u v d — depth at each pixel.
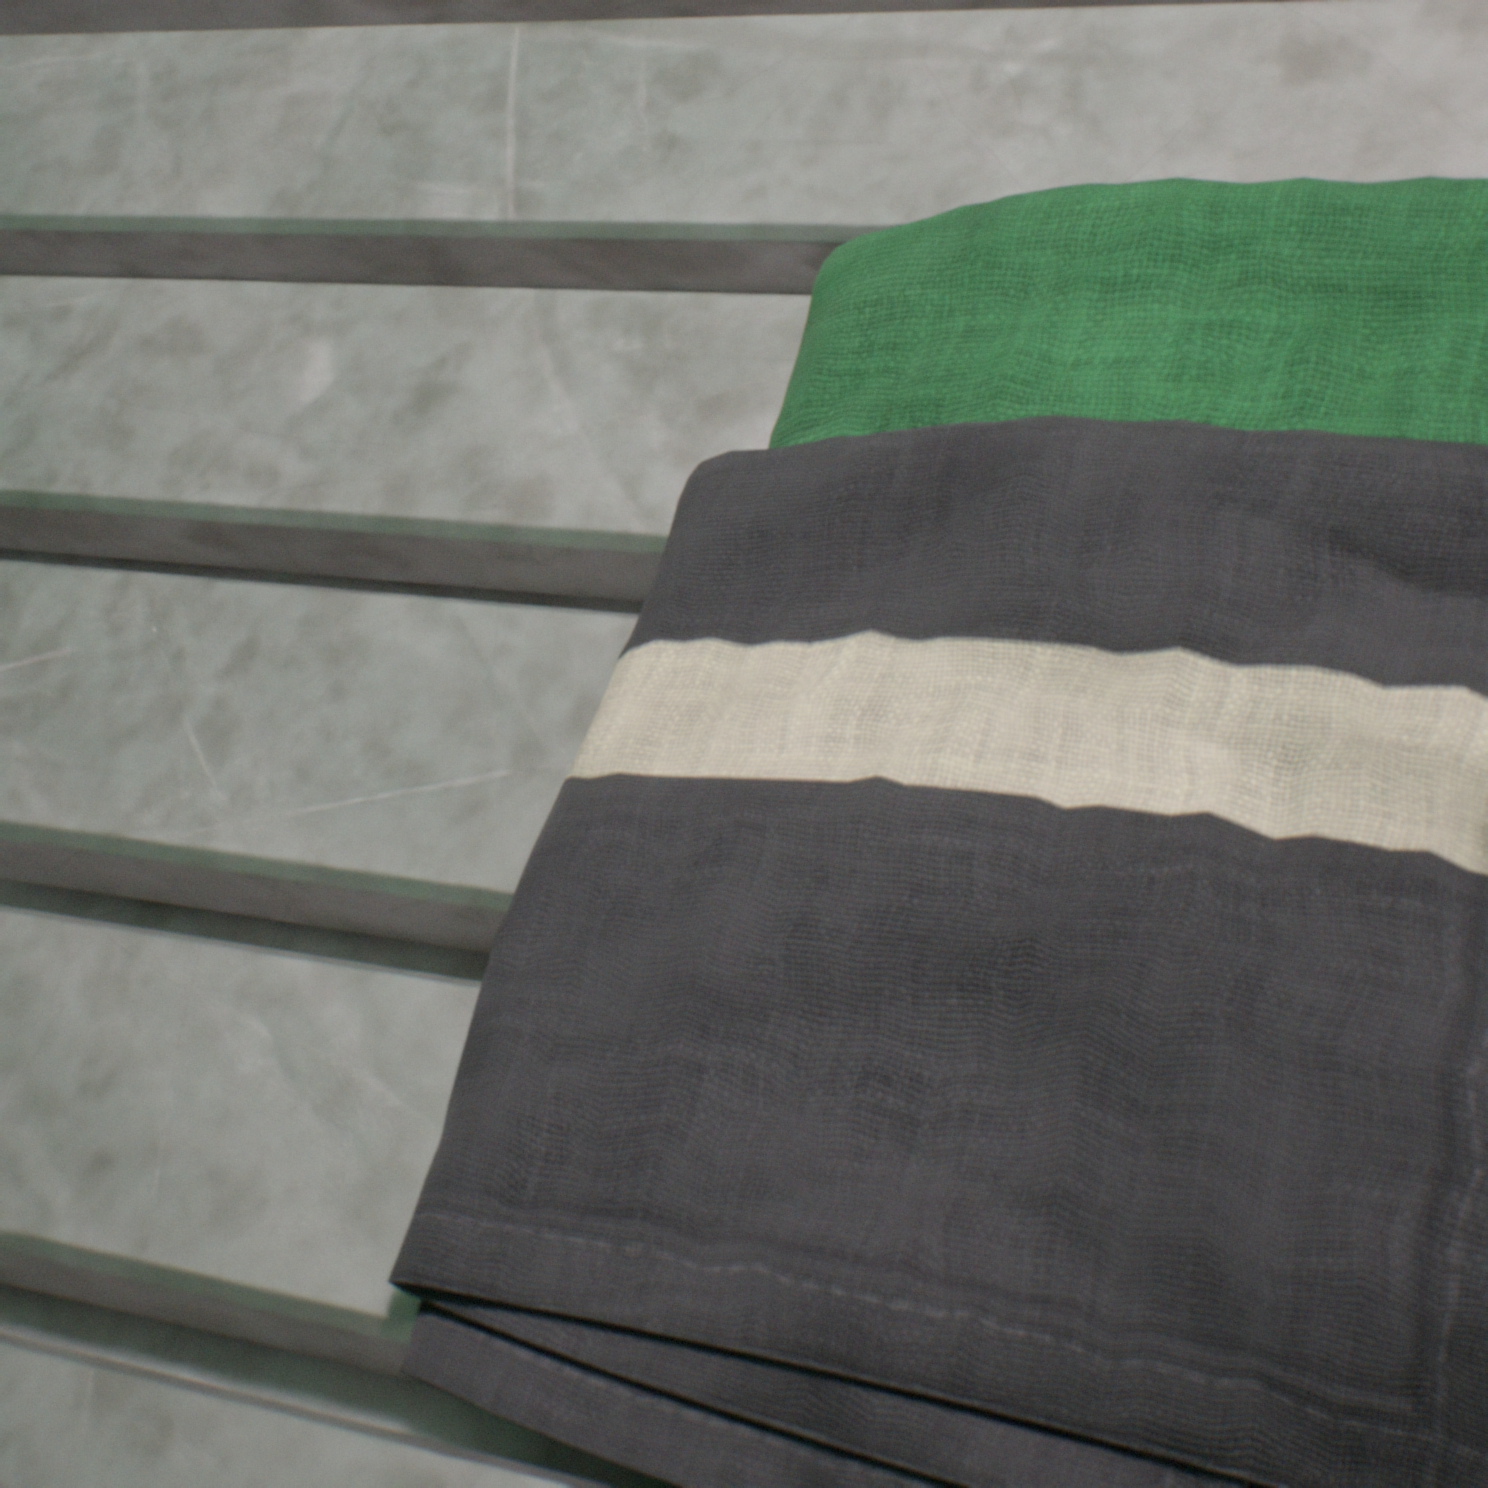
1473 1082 0.255
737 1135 0.282
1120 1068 0.267
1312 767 0.274
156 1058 0.326
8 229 0.431
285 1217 0.307
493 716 0.338
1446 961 0.261
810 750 0.300
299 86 0.424
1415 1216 0.253
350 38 0.426
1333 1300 0.253
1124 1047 0.267
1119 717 0.285
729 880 0.295
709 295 0.367
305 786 0.342
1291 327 0.312
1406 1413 0.248
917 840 0.287
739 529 0.325
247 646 0.359
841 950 0.284
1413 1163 0.254
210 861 0.342
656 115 0.391
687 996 0.290
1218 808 0.275
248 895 0.343
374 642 0.352
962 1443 0.262
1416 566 0.283
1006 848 0.282
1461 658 0.277
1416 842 0.267
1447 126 0.339
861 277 0.346
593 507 0.352
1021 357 0.325
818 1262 0.274
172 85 0.435
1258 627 0.285
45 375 0.405
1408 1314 0.251
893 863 0.286
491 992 0.302
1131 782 0.280
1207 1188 0.260
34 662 0.372
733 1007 0.287
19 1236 0.319
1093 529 0.299
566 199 0.388
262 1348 0.313
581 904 0.302
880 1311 0.269
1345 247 0.313
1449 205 0.310
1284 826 0.271
